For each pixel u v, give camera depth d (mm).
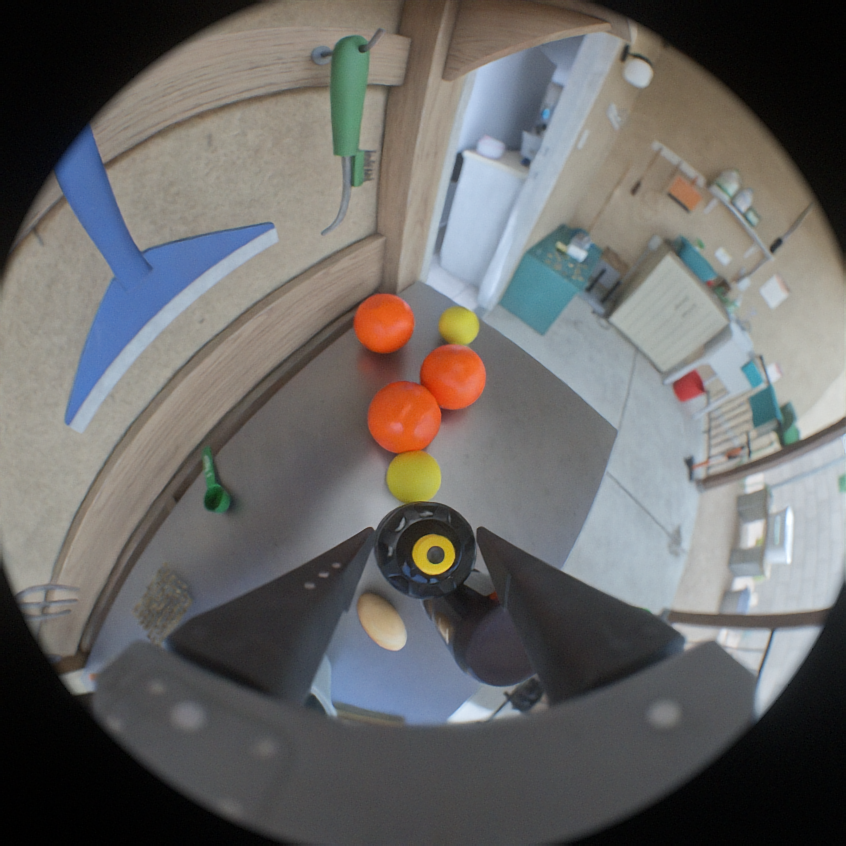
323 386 378
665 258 1226
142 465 219
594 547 1215
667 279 1321
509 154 1206
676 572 1202
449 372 321
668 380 1799
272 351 348
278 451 331
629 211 1424
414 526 157
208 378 267
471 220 1396
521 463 382
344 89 99
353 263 364
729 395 1354
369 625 235
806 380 770
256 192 182
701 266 1069
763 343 1104
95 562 155
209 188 137
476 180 1153
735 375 1208
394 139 225
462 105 248
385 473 346
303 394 368
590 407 446
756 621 379
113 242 64
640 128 780
